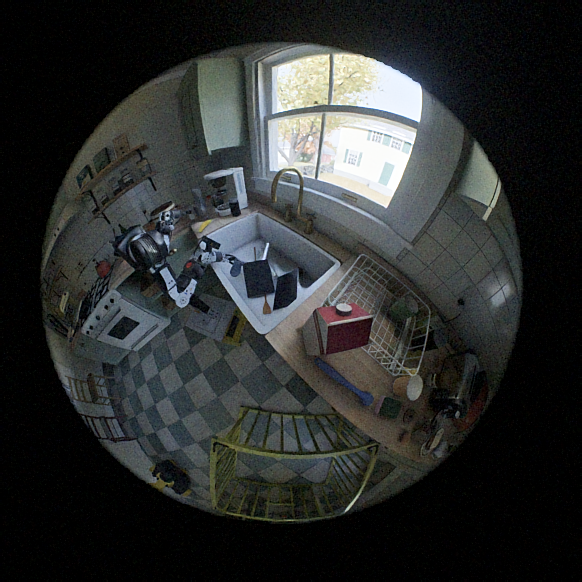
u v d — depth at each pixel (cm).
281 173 40.4
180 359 101.2
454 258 20.8
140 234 24.2
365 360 32.8
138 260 23.5
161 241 26.3
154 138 34.4
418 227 28.6
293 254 82.2
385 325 39.0
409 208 27.9
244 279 79.9
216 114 30.9
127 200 53.9
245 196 83.6
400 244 38.3
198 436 55.9
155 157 49.3
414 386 20.8
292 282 66.8
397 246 39.9
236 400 85.1
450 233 19.1
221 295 147.7
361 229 49.7
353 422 21.6
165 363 95.5
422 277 36.2
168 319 119.1
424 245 30.2
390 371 29.3
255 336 121.4
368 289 48.4
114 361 64.4
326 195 53.1
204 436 57.5
